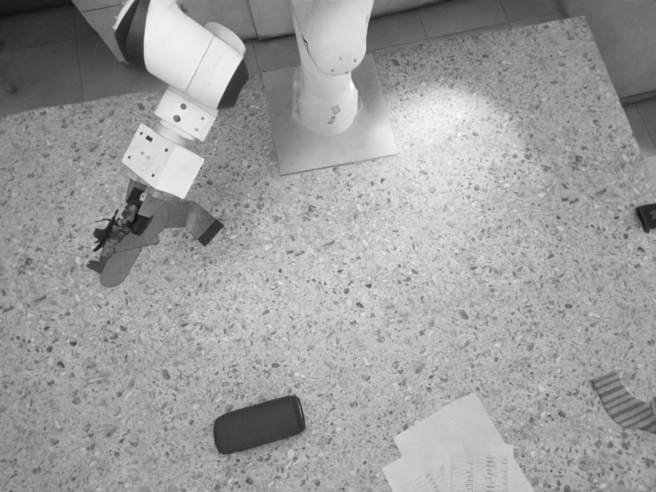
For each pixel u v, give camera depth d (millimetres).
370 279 968
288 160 1030
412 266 975
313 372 918
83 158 1046
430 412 897
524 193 1018
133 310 953
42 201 1019
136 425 893
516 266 974
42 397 908
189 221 981
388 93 1088
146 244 988
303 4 697
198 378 916
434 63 1109
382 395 906
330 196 1019
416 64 1109
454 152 1046
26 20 2149
